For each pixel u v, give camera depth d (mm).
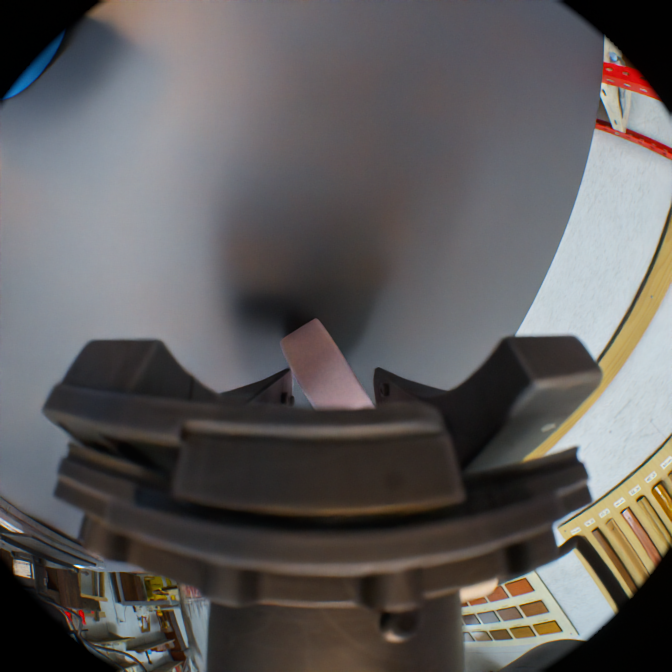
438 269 197
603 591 304
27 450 121
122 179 83
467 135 134
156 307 125
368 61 90
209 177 101
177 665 1328
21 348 91
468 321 262
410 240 169
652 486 308
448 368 305
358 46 83
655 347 372
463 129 131
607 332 512
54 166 61
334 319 183
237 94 83
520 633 512
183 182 97
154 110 72
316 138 109
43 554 166
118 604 1450
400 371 260
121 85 58
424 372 283
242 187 111
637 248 396
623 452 433
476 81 110
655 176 283
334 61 86
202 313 140
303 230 137
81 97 51
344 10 68
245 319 154
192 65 66
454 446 55
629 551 291
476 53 96
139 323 125
